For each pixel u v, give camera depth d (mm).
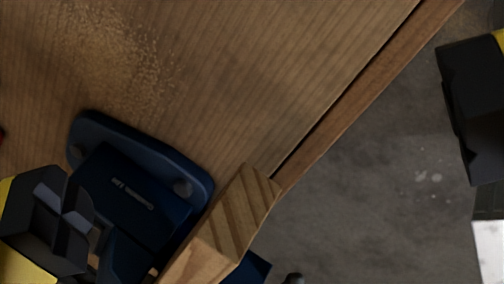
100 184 452
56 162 579
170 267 332
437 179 1487
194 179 460
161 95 434
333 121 377
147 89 436
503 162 73
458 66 71
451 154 1412
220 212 312
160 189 478
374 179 1590
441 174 1470
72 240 97
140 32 400
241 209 320
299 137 400
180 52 396
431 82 1303
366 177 1599
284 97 382
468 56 72
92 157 463
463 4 1135
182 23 377
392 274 1835
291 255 2005
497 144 70
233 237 306
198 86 410
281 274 2116
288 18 339
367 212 1691
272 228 1946
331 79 355
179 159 463
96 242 457
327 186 1692
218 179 471
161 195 475
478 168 74
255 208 325
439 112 1347
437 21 296
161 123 456
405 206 1605
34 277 95
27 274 94
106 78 450
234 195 324
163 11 377
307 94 372
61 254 94
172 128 454
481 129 67
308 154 407
